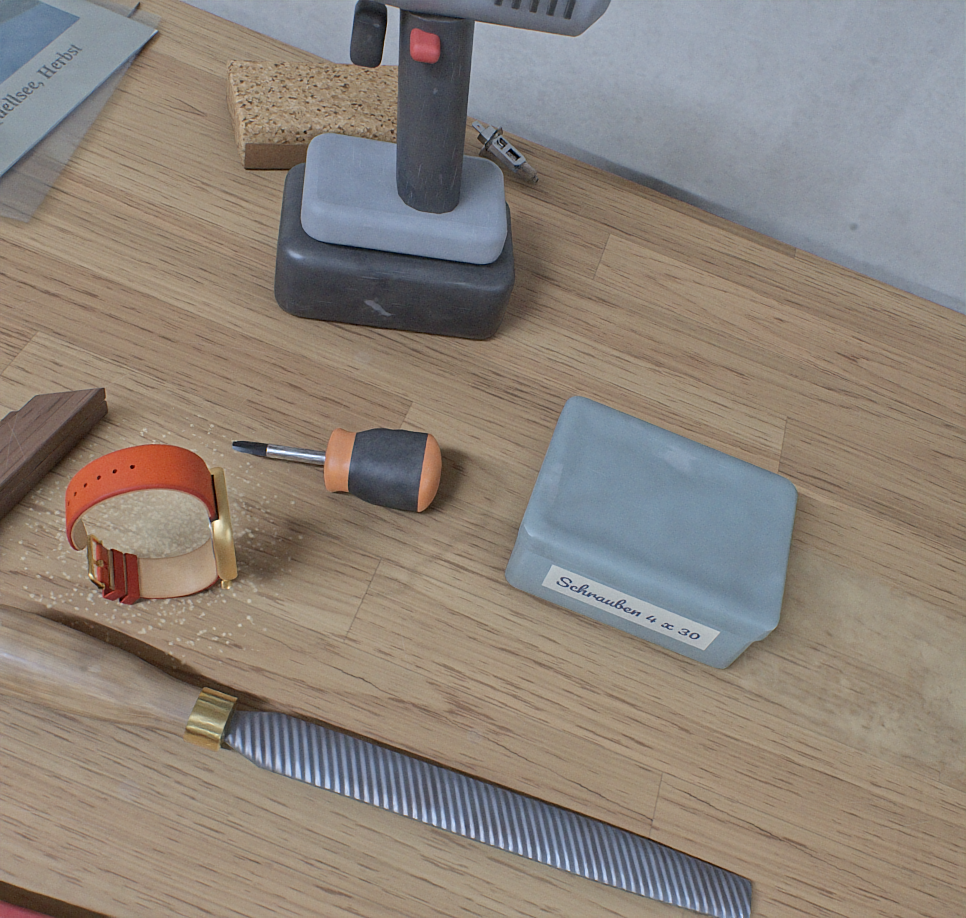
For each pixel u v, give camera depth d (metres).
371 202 0.474
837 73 0.575
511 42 0.621
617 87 0.622
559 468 0.434
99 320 0.485
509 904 0.375
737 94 0.602
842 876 0.410
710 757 0.427
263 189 0.562
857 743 0.447
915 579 0.508
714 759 0.427
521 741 0.412
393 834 0.379
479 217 0.485
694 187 0.658
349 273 0.487
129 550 0.420
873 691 0.464
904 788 0.439
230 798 0.374
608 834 0.391
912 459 0.556
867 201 0.628
